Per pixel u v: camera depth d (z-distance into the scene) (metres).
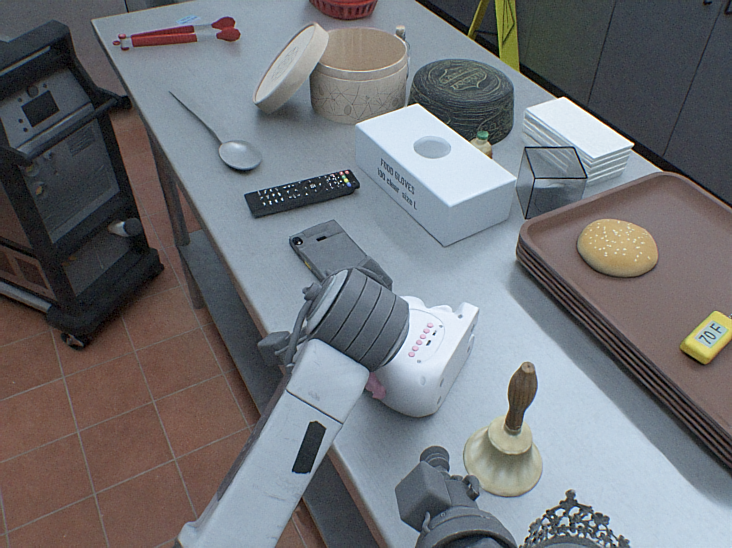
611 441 0.702
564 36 2.733
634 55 2.450
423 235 0.937
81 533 1.528
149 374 1.857
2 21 2.323
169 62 1.296
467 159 0.944
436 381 0.669
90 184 1.752
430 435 0.703
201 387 1.828
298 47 1.119
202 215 0.962
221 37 1.353
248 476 0.452
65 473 1.635
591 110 2.833
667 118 2.413
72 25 2.443
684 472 0.677
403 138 0.980
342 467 0.680
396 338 0.489
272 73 1.164
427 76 1.109
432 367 0.669
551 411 0.727
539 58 2.911
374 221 0.957
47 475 1.630
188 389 1.822
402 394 0.678
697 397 0.678
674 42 2.282
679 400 0.694
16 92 1.482
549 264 0.818
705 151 2.317
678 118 2.372
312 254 0.879
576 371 0.768
